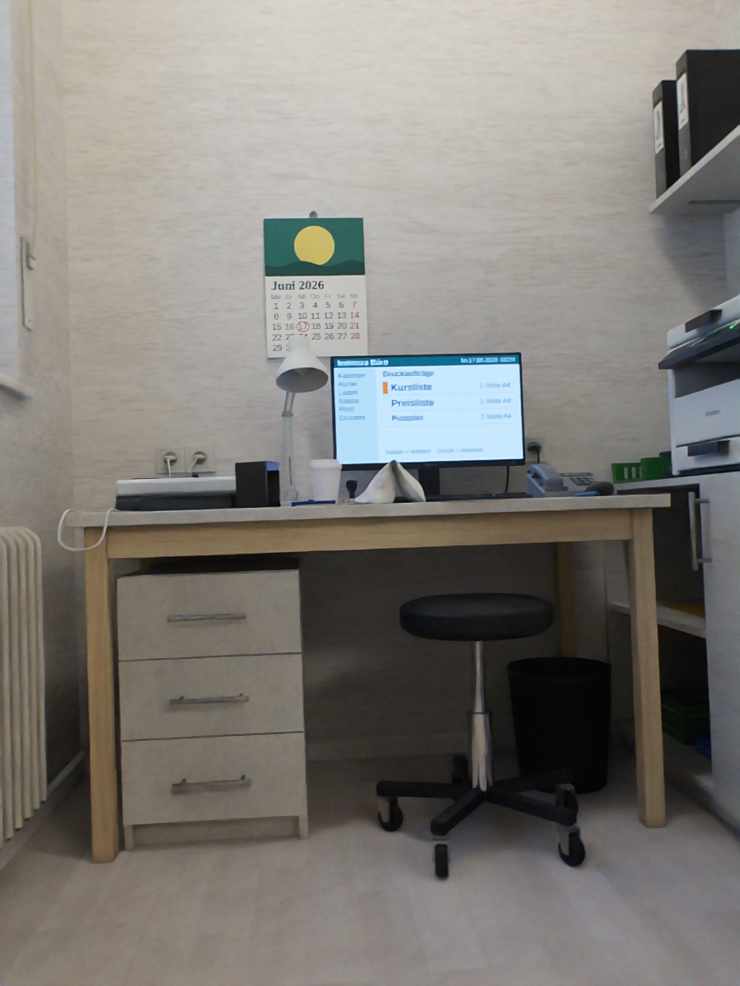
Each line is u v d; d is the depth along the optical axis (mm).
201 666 1827
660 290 2572
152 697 1818
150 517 1759
